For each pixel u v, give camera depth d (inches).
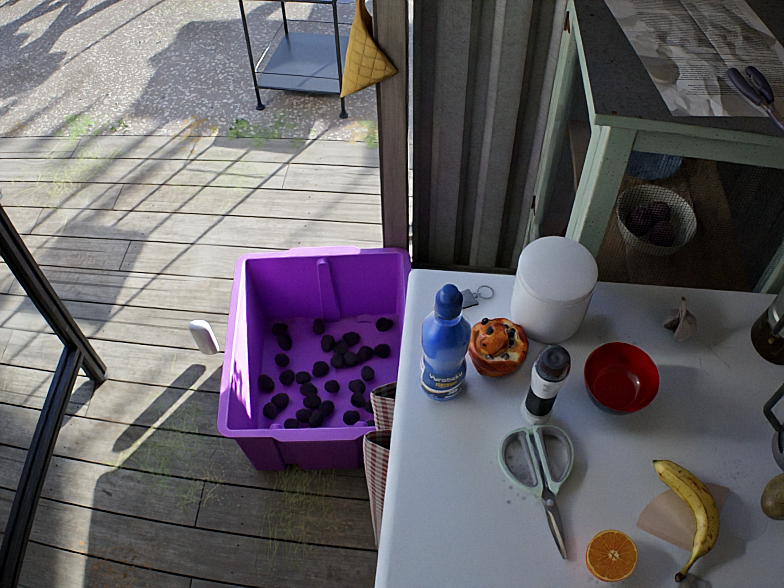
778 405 38.19
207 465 73.19
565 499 35.35
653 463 35.52
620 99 34.48
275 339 82.77
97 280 88.81
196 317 85.13
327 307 81.94
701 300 43.07
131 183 100.05
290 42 113.18
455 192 71.07
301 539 68.27
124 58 120.75
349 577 65.83
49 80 118.03
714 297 43.21
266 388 77.62
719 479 35.56
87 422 76.04
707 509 33.11
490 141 64.96
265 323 84.10
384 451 43.21
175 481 71.96
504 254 80.03
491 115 62.61
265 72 103.53
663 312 42.55
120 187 99.49
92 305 86.31
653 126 34.03
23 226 95.19
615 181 37.74
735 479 35.49
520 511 35.02
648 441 37.22
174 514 69.63
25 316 85.22
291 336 83.03
